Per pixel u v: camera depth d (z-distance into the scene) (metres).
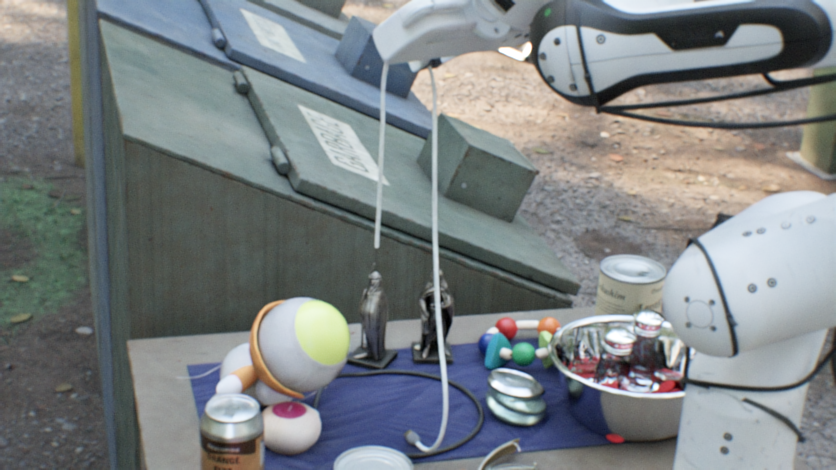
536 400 1.649
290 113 2.267
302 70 2.657
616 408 1.594
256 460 1.413
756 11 1.089
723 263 1.167
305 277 1.967
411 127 2.699
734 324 1.138
